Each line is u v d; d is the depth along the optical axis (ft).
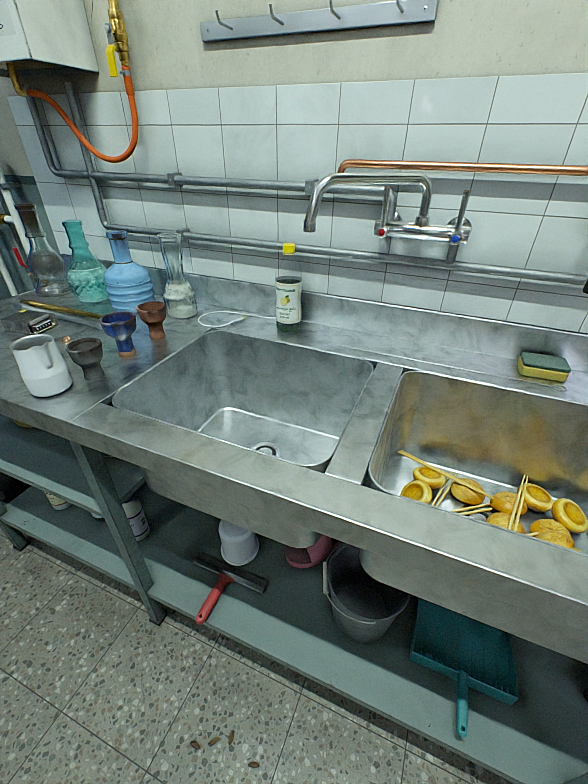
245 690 3.465
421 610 3.449
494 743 2.695
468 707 2.866
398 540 1.585
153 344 3.088
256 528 2.526
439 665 2.983
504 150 2.326
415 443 3.120
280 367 3.289
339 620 3.175
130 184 3.511
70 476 3.280
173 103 2.966
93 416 2.266
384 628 3.029
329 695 3.442
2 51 2.669
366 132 2.561
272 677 3.553
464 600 2.049
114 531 3.010
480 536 1.602
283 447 3.299
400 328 3.188
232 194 3.170
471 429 2.855
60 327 3.346
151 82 2.967
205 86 2.826
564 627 1.845
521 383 2.654
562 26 1.983
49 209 4.078
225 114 2.857
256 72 2.647
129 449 2.085
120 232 3.432
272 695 3.436
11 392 2.470
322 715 3.321
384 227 2.535
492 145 2.336
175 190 3.360
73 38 2.841
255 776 2.994
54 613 4.007
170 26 2.707
